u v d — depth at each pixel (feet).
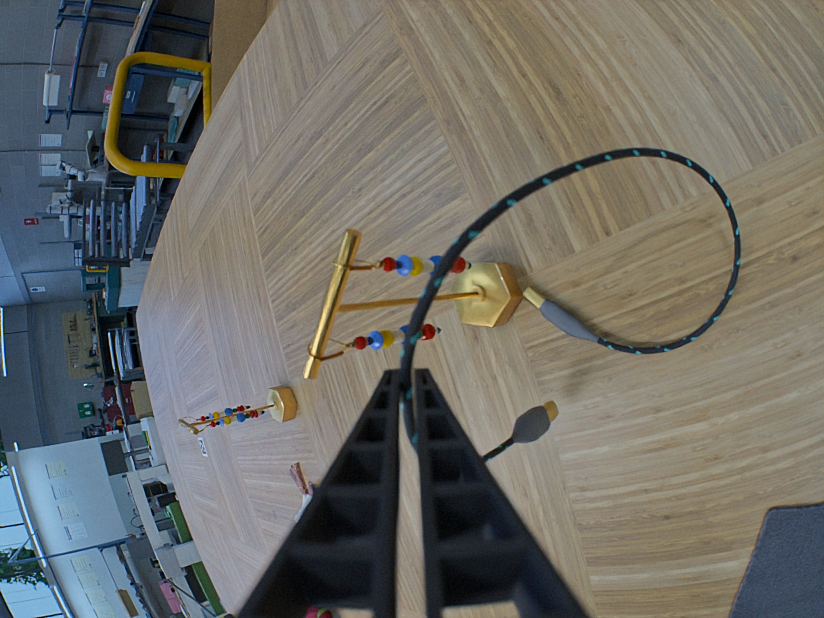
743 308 0.430
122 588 9.682
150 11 5.442
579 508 0.628
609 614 0.565
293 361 1.262
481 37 0.684
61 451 10.322
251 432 1.602
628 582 0.546
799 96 0.308
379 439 0.252
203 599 11.897
